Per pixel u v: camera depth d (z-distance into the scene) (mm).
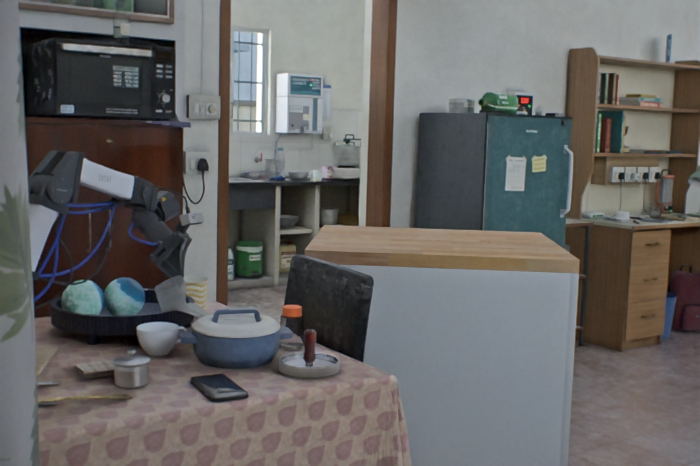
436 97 4849
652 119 5929
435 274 2386
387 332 2411
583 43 5482
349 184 7274
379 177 4722
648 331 5263
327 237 2689
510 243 2676
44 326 2180
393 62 4648
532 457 2430
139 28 3836
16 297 747
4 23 715
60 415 1521
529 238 2822
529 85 5251
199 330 1855
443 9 4809
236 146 7313
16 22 741
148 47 3660
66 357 1898
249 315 1970
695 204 6347
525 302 2382
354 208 7961
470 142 4381
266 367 1867
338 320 2088
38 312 3540
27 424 773
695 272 5838
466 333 2400
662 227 5209
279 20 7424
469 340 2402
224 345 1826
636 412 4031
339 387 1753
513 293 2381
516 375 2406
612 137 5472
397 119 4711
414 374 2420
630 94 5605
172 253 2116
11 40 726
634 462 3407
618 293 5166
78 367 1766
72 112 3510
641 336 5229
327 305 2143
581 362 4899
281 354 1978
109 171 2003
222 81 4093
